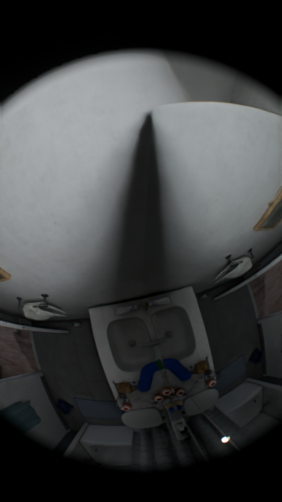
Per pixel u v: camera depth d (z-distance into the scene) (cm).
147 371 67.5
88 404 87.2
